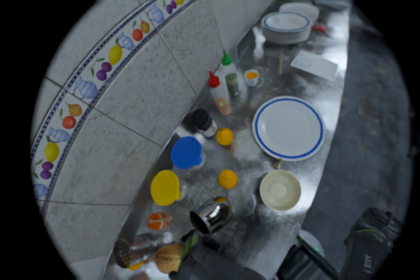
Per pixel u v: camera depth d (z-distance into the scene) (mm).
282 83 539
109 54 216
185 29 341
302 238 758
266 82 561
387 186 899
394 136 999
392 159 949
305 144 427
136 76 293
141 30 245
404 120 997
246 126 514
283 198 391
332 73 493
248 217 406
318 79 502
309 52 564
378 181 944
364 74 1311
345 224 931
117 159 336
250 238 383
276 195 402
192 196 476
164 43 314
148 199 476
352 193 995
